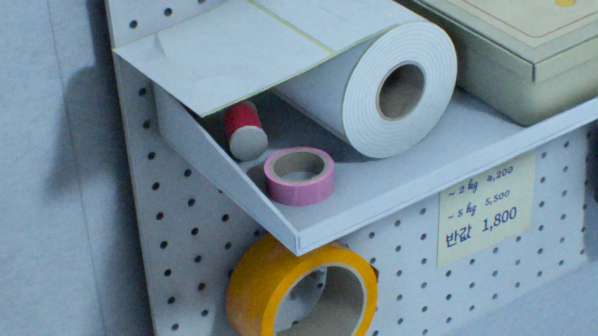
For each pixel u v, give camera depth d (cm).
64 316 105.0
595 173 127.4
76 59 95.9
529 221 126.7
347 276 110.8
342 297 112.1
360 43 90.9
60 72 95.6
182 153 97.7
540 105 96.2
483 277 126.7
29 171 97.8
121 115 100.0
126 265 106.1
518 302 134.5
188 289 107.8
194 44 91.7
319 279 105.6
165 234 104.2
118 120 100.0
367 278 109.3
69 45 95.2
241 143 95.3
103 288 105.9
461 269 124.5
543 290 135.8
